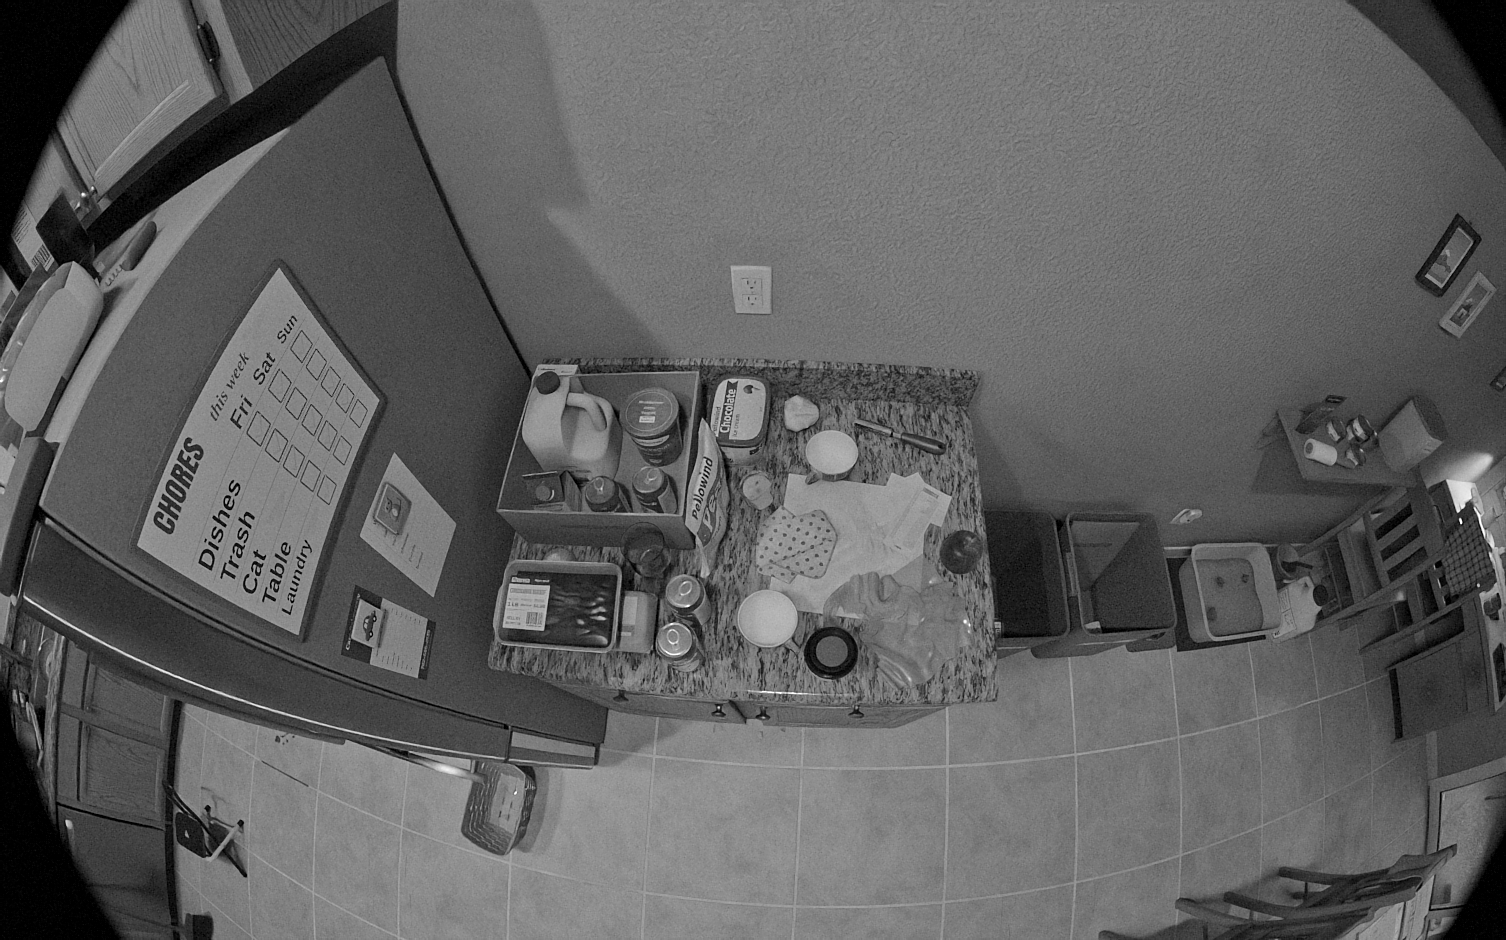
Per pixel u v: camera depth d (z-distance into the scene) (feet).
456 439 2.858
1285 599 5.469
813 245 2.865
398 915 4.144
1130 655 5.810
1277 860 4.103
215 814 4.199
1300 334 2.825
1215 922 3.360
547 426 3.084
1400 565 3.991
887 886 4.694
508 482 3.113
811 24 1.790
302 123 1.287
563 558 3.239
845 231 2.769
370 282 1.969
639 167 2.447
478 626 3.099
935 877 4.714
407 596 2.392
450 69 1.836
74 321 0.634
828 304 3.245
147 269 0.875
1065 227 2.565
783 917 4.546
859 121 2.197
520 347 3.644
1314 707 5.103
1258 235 2.267
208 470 1.161
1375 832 3.772
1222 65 1.506
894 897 4.626
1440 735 3.910
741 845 4.952
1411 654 5.130
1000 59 1.824
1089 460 4.551
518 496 3.247
